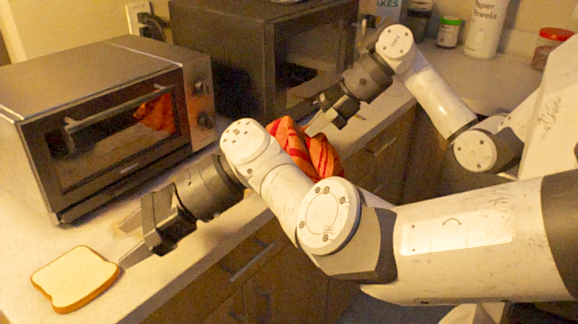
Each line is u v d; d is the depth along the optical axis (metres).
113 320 0.608
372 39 0.860
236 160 0.562
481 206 0.306
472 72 1.522
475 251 0.297
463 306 0.734
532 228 0.272
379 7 1.817
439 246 0.318
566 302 0.444
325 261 0.385
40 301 0.634
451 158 1.443
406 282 0.340
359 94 0.847
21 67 0.837
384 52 0.805
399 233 0.348
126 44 0.974
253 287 0.954
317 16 1.046
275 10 1.025
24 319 0.605
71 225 0.783
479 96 1.333
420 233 0.334
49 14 0.958
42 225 0.781
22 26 0.921
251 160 0.551
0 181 0.827
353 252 0.365
